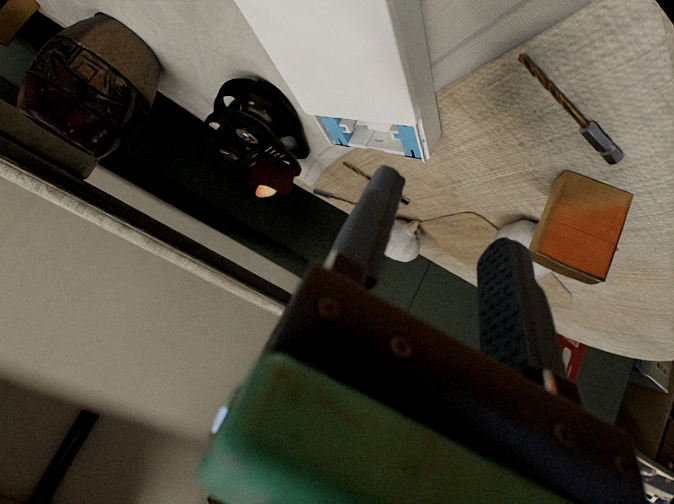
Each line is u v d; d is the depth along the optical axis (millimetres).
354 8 125
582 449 57
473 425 51
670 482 2391
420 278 699
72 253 460
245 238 552
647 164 153
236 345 552
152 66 290
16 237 435
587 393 945
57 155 363
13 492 435
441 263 443
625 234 206
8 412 434
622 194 173
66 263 457
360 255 77
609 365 987
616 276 255
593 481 54
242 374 557
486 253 126
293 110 261
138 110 288
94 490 475
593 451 58
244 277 429
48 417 452
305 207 595
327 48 151
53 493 455
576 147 165
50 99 243
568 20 116
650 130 138
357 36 136
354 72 157
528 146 180
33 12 306
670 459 2195
